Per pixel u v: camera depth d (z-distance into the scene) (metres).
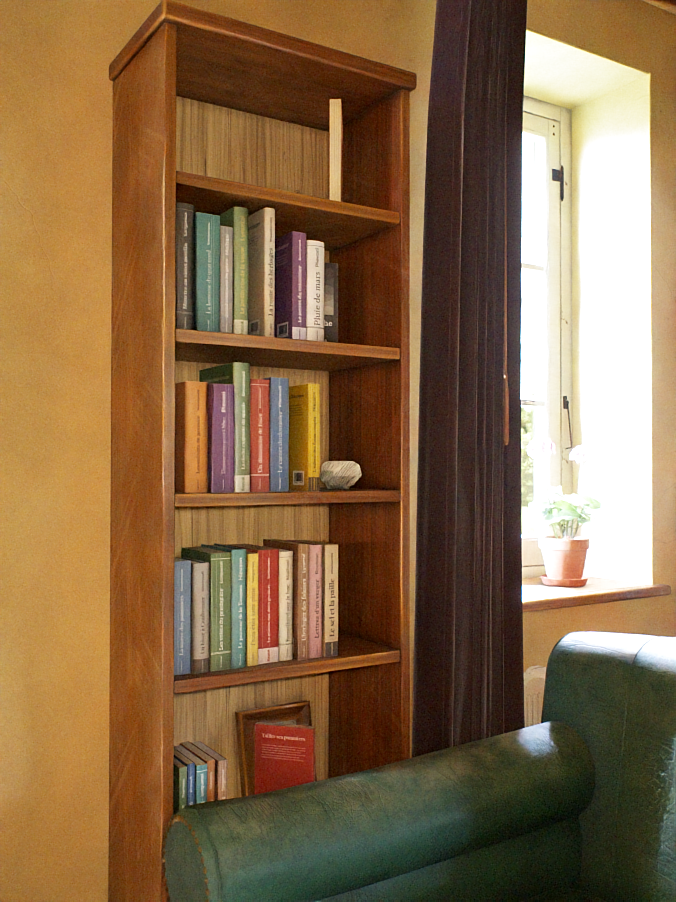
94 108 1.521
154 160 1.346
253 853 1.128
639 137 2.330
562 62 2.237
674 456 2.339
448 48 1.726
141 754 1.369
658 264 2.315
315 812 1.204
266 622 1.433
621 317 2.375
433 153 1.740
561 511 2.219
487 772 1.359
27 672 1.449
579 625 2.139
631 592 2.195
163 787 1.297
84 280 1.508
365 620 1.626
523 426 48.094
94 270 1.518
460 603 1.747
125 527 1.444
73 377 1.496
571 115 2.535
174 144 1.320
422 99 1.904
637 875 1.358
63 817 1.477
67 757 1.482
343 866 1.187
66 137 1.495
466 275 1.747
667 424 2.326
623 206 2.373
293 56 1.428
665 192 2.334
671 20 2.357
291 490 1.514
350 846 1.195
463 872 1.321
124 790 1.435
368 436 1.624
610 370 2.405
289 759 1.529
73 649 1.490
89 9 1.519
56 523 1.478
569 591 2.155
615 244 2.394
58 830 1.472
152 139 1.354
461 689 1.741
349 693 1.670
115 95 1.510
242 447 1.404
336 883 1.188
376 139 1.611
